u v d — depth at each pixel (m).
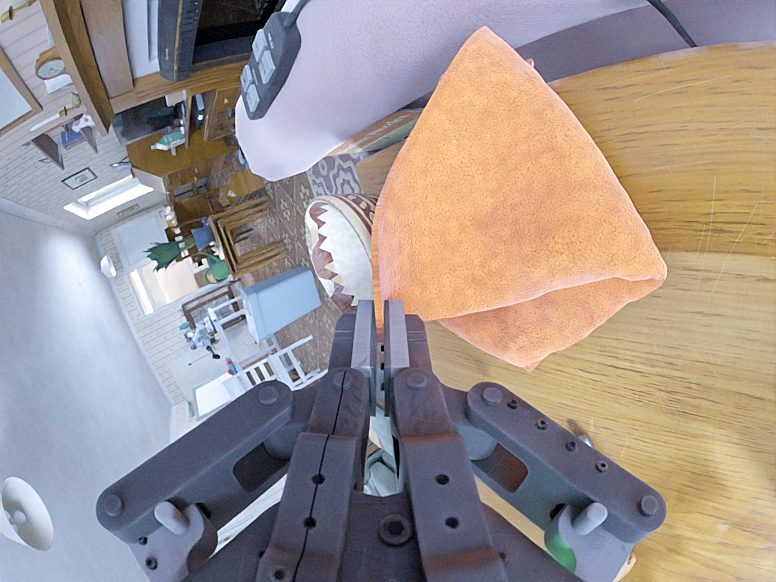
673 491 0.130
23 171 1.304
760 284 0.074
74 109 0.933
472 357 0.243
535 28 0.136
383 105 0.251
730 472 0.096
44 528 0.564
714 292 0.093
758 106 0.052
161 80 1.091
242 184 2.377
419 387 0.081
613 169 0.113
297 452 0.059
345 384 0.080
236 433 0.066
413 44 0.160
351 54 0.185
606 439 0.166
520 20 0.126
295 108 0.270
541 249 0.116
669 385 0.123
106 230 4.486
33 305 1.713
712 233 0.087
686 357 0.112
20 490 0.557
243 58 1.179
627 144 0.103
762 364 0.078
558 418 0.194
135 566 1.325
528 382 0.205
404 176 0.128
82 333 2.671
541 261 0.117
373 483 1.888
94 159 2.030
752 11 0.074
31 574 0.398
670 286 0.110
